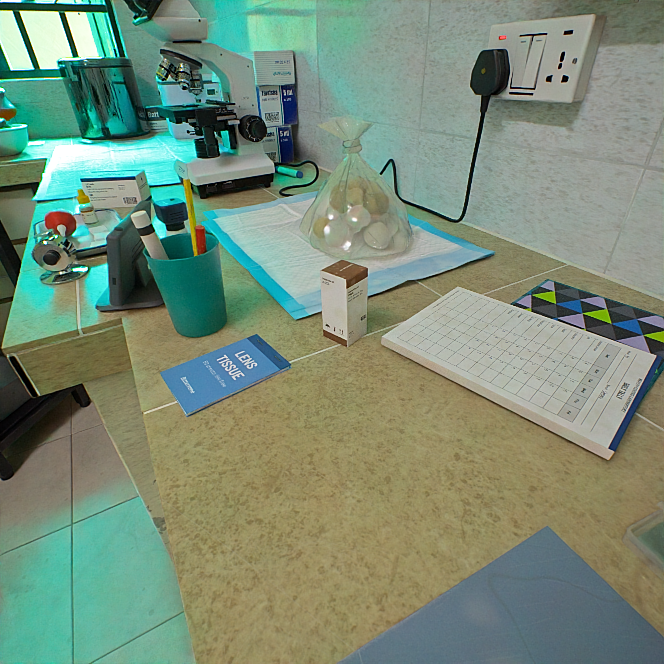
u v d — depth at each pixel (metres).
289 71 1.077
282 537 0.249
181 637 0.948
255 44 1.272
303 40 1.017
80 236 0.704
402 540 0.245
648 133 0.446
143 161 1.255
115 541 1.145
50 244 0.535
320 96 1.024
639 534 0.245
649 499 0.264
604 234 0.518
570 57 0.465
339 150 1.020
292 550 0.242
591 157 0.505
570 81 0.473
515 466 0.288
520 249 0.612
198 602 0.220
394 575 0.229
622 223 0.497
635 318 0.438
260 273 0.552
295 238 0.658
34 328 0.459
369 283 0.521
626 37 0.438
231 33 1.420
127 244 0.450
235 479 0.284
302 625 0.209
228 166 0.890
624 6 0.432
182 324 0.424
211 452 0.305
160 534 0.704
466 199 0.647
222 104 0.849
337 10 0.862
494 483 0.277
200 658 0.199
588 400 0.321
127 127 1.697
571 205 0.545
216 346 0.420
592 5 0.457
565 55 0.469
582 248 0.549
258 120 0.877
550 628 0.203
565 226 0.561
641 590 0.219
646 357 0.365
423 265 0.562
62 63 1.546
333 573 0.230
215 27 1.543
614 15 0.442
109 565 1.090
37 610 1.003
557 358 0.367
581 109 0.499
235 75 0.849
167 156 1.307
